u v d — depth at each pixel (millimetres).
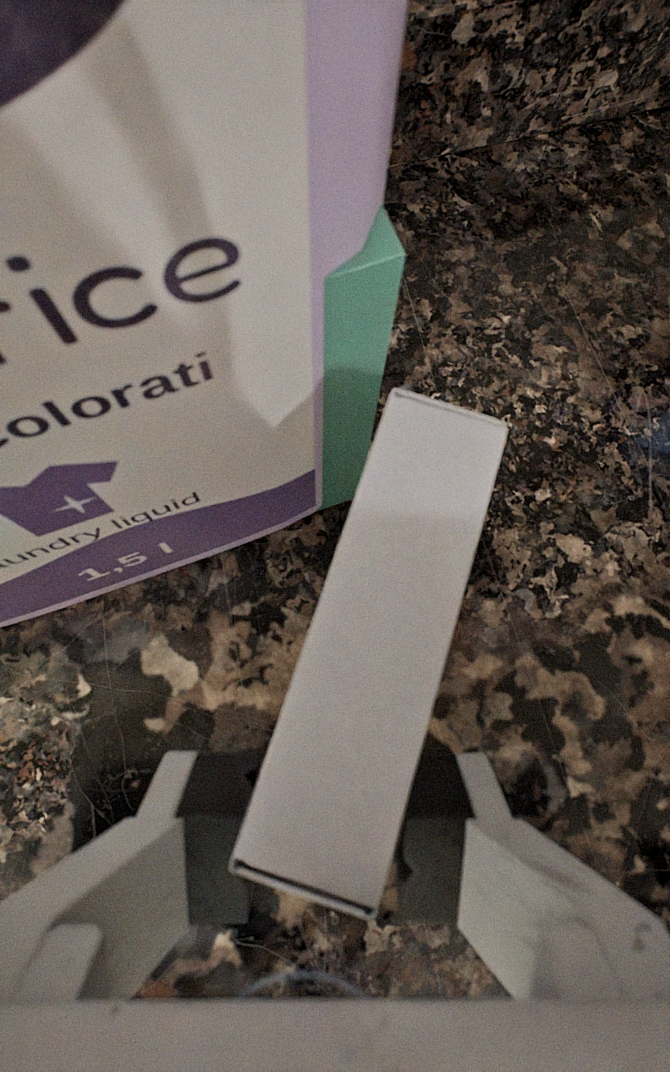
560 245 206
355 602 76
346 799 69
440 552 78
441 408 86
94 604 164
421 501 80
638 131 222
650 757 160
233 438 105
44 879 67
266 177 59
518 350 193
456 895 83
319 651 74
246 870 67
